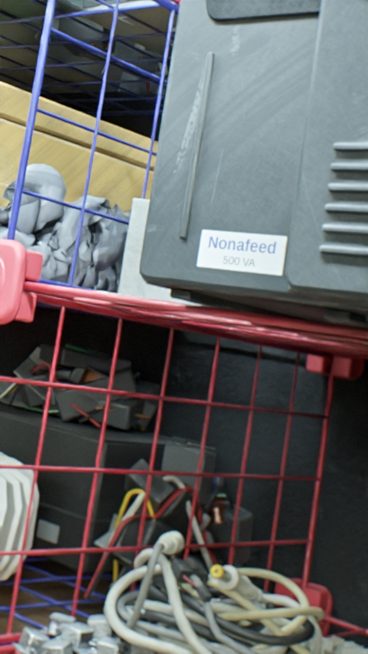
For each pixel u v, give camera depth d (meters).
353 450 0.752
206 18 0.434
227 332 0.665
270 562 0.705
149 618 0.491
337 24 0.343
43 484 0.745
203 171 0.418
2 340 1.019
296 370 0.724
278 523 0.779
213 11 0.431
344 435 0.759
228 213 0.406
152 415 0.792
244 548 0.717
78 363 0.790
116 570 0.675
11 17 0.717
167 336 0.886
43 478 0.747
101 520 0.715
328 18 0.346
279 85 0.404
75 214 0.595
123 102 0.981
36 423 0.763
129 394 0.597
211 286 0.405
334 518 0.750
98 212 0.581
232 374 0.835
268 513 0.786
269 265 0.389
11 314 0.508
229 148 0.413
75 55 0.815
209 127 0.421
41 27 0.778
